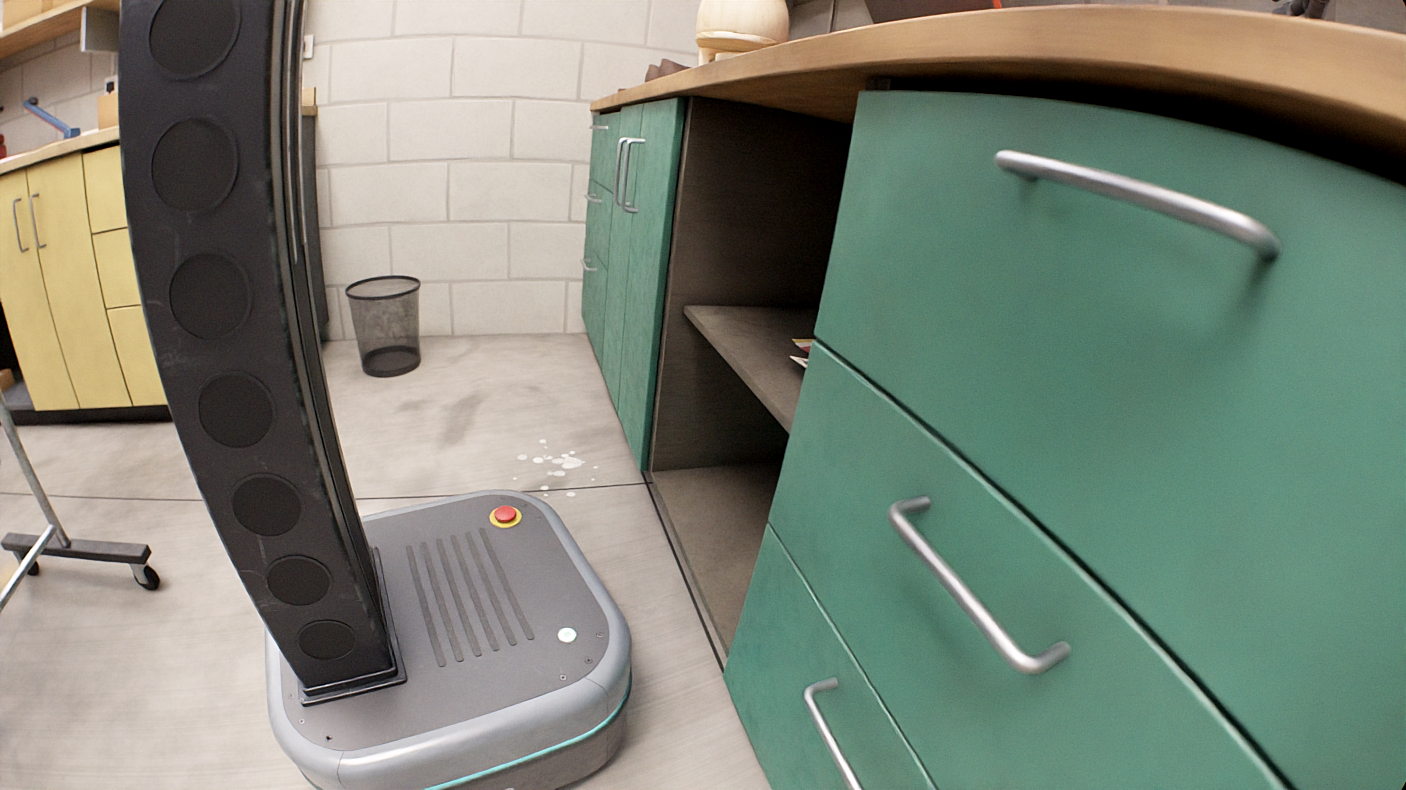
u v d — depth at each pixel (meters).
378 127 1.516
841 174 0.941
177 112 0.197
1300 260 0.106
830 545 0.455
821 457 0.468
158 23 0.163
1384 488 0.074
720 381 1.087
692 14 1.626
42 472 0.818
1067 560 0.227
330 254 1.663
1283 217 0.110
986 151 0.265
